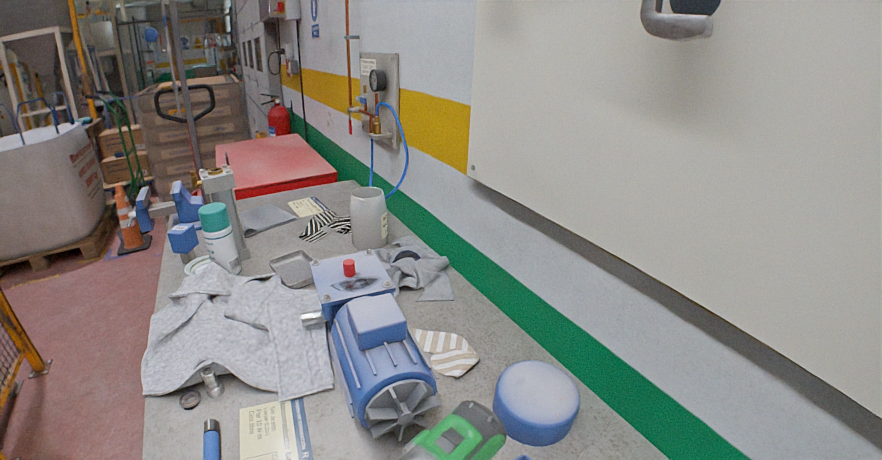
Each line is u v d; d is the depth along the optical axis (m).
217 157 1.764
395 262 0.904
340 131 1.551
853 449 0.268
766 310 0.331
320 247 1.027
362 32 1.137
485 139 0.696
